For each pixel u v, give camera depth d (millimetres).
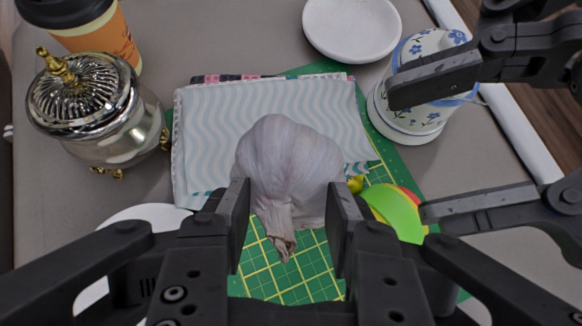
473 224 112
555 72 127
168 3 411
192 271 59
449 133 357
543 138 1086
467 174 339
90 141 251
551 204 102
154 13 403
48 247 294
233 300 61
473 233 119
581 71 119
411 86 132
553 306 63
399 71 138
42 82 235
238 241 103
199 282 55
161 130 293
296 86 332
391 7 395
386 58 391
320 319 57
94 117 235
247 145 135
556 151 1069
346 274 95
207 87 321
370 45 391
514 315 63
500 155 352
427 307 53
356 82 372
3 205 349
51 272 63
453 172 339
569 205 100
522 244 315
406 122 315
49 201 310
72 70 237
